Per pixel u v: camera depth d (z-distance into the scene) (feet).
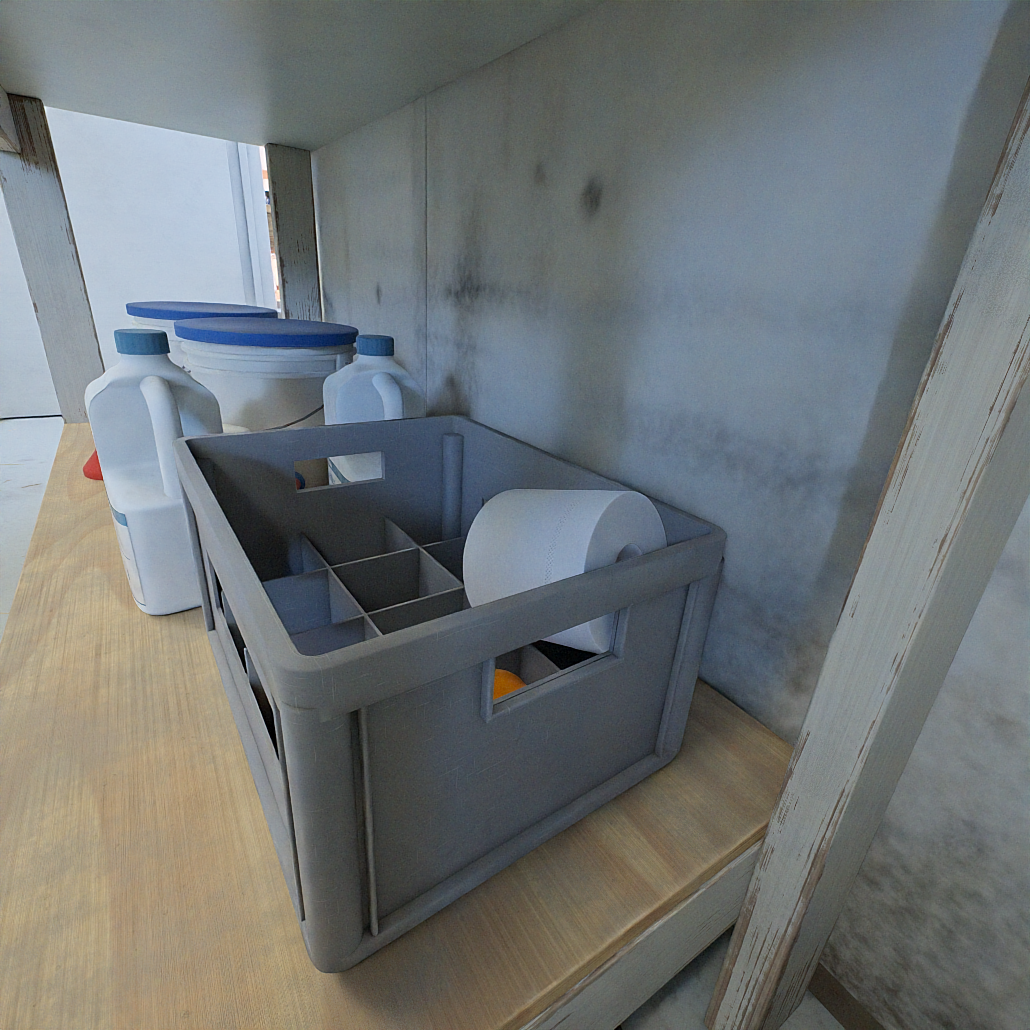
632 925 1.065
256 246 7.411
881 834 1.396
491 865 1.071
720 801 1.332
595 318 1.941
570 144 1.906
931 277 1.123
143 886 1.072
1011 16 0.974
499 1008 0.929
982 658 1.157
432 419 1.947
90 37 2.265
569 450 2.184
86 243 6.380
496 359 2.520
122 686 1.557
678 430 1.717
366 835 0.855
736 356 1.510
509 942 1.020
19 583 2.000
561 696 1.047
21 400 6.533
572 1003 1.018
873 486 1.275
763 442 1.485
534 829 1.144
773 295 1.397
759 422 1.485
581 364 2.042
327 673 0.696
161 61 2.470
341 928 0.884
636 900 1.105
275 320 3.051
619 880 1.139
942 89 1.064
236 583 0.869
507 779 1.041
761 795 1.357
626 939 1.070
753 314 1.450
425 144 2.741
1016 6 0.967
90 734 1.397
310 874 0.821
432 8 1.784
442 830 0.981
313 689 0.697
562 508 1.141
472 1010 0.924
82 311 3.704
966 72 1.032
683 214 1.577
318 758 0.737
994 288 0.789
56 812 1.201
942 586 0.929
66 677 1.577
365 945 0.933
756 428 1.495
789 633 1.514
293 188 4.100
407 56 2.188
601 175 1.811
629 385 1.858
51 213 3.464
